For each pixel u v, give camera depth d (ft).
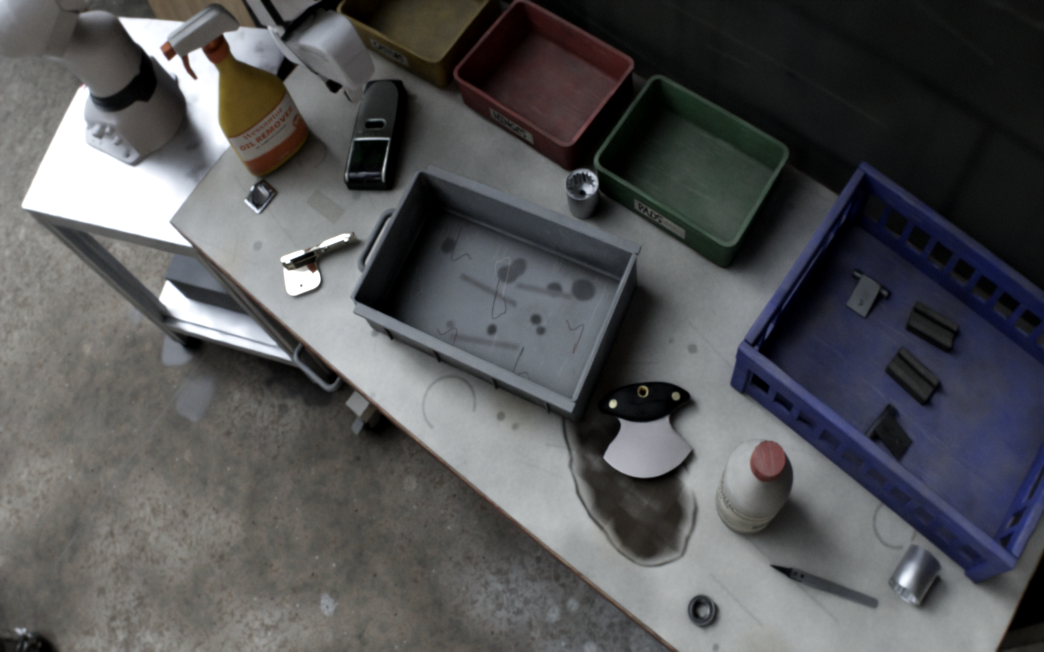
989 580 2.752
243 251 3.736
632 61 3.535
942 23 2.452
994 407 2.949
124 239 4.640
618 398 3.156
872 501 2.931
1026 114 2.461
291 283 3.611
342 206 3.734
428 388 3.361
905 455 2.949
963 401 2.979
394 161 3.736
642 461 3.087
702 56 3.493
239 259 3.724
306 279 3.605
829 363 3.121
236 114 3.495
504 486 3.173
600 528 3.062
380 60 4.006
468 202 3.477
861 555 2.871
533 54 3.857
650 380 3.232
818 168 3.522
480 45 3.698
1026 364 2.983
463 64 3.669
